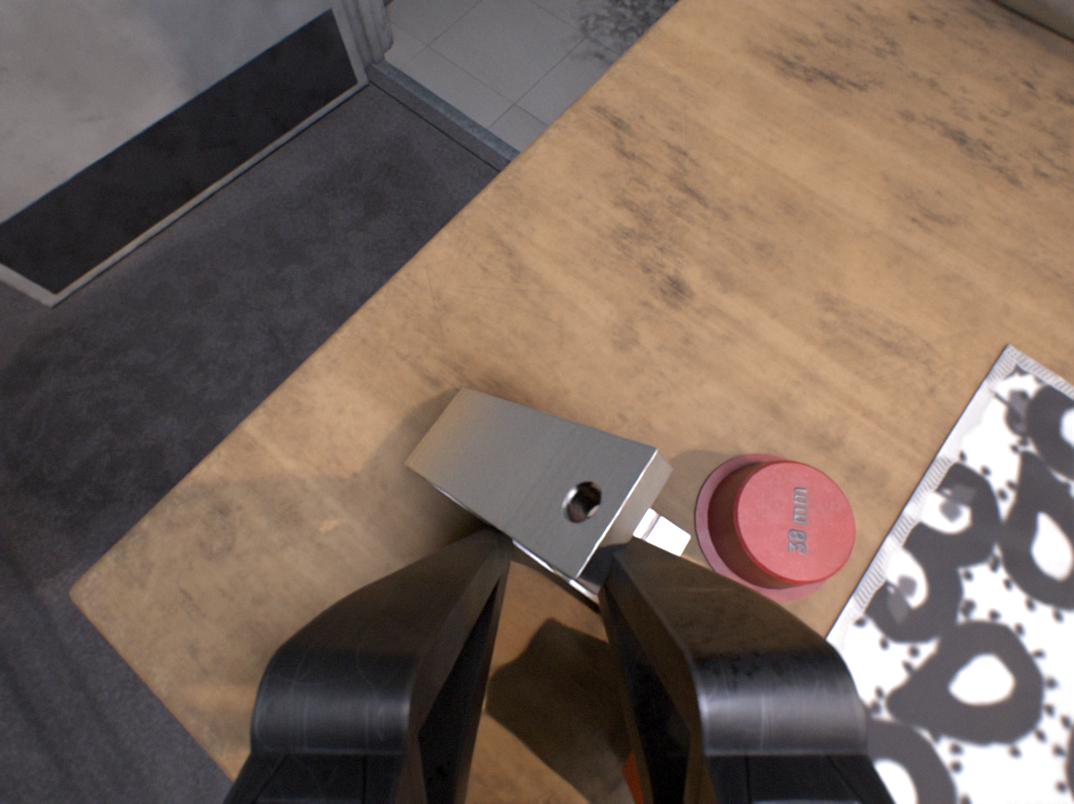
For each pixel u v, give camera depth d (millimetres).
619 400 183
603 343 189
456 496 144
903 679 156
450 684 103
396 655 69
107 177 1072
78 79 930
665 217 205
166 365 1144
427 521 170
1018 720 153
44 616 991
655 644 81
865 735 62
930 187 210
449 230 203
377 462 176
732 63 229
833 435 180
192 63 1043
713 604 82
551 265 199
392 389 183
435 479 155
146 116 1048
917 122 220
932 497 173
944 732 152
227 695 155
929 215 206
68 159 1002
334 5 1168
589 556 106
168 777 915
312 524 169
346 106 1361
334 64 1264
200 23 1006
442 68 1402
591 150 215
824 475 155
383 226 1253
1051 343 190
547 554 112
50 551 1026
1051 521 171
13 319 1174
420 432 179
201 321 1176
